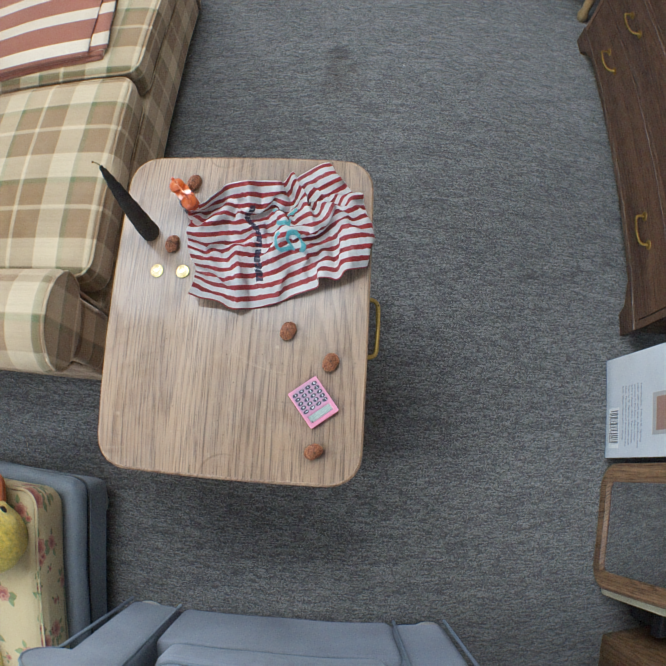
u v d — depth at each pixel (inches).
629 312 53.47
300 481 30.94
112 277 45.05
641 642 44.48
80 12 42.29
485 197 58.13
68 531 41.62
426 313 55.80
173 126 59.50
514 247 57.15
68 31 41.94
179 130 59.40
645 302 50.26
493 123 59.87
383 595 50.84
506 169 58.80
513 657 49.41
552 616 50.21
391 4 63.13
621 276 56.77
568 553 51.47
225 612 50.35
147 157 49.80
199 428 31.40
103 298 44.30
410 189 58.17
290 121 59.58
